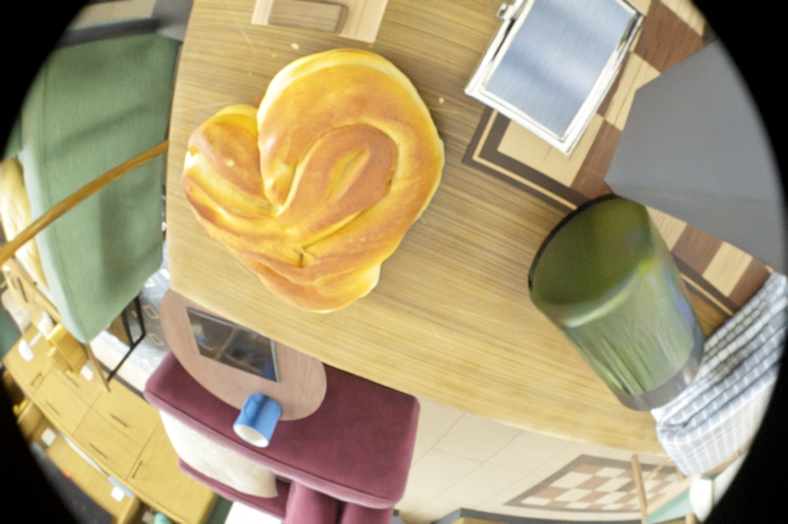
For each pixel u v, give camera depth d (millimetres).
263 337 619
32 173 433
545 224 194
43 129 389
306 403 720
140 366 1926
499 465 1666
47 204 487
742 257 164
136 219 849
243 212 175
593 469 1603
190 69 179
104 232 716
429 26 150
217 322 628
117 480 1555
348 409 980
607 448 1474
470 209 199
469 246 212
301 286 197
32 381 1585
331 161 147
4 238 1814
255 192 166
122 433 1789
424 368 273
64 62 356
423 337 256
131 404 1991
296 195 157
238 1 152
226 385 761
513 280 218
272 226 179
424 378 280
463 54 155
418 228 212
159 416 2039
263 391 734
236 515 1754
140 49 561
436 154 156
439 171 170
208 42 168
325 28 117
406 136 143
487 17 141
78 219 596
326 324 268
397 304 245
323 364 1093
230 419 826
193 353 724
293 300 204
